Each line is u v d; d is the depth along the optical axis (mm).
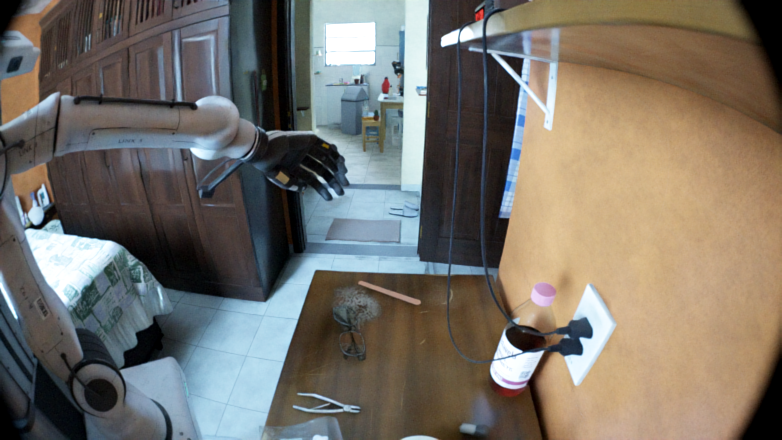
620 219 316
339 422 437
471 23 318
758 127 87
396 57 5859
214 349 1558
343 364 543
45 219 2113
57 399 277
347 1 5355
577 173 424
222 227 1702
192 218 1685
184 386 547
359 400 476
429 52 1799
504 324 625
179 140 409
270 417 433
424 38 2793
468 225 2163
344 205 3177
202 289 1931
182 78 1325
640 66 170
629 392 244
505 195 825
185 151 1501
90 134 269
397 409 462
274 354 1579
